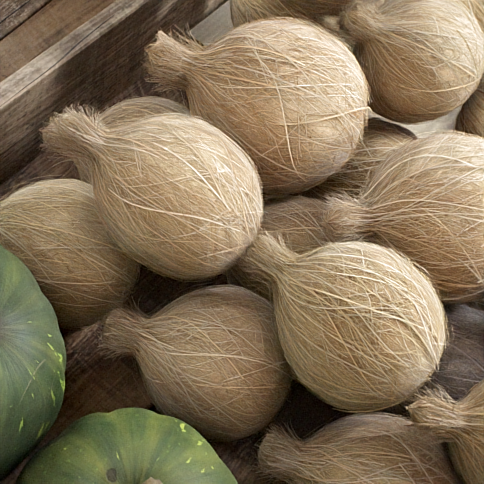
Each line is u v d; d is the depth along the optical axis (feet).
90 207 2.297
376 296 1.959
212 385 2.131
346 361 1.976
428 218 2.163
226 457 2.384
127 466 1.809
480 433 1.961
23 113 2.578
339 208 2.207
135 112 2.496
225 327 2.158
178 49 2.311
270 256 2.116
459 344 2.228
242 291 2.270
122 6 2.734
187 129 2.102
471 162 2.189
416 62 2.405
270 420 2.263
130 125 2.145
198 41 3.064
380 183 2.255
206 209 2.049
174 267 2.117
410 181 2.195
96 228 2.273
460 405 2.012
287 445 2.151
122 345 2.226
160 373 2.190
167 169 2.040
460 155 2.197
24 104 2.553
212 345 2.147
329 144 2.274
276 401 2.212
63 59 2.587
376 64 2.459
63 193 2.304
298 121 2.221
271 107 2.216
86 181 2.542
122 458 1.816
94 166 2.129
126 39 2.808
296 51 2.237
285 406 2.490
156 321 2.244
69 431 1.941
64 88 2.680
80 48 2.623
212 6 3.178
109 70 2.841
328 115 2.241
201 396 2.137
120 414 1.940
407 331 1.952
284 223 2.369
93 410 2.392
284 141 2.245
